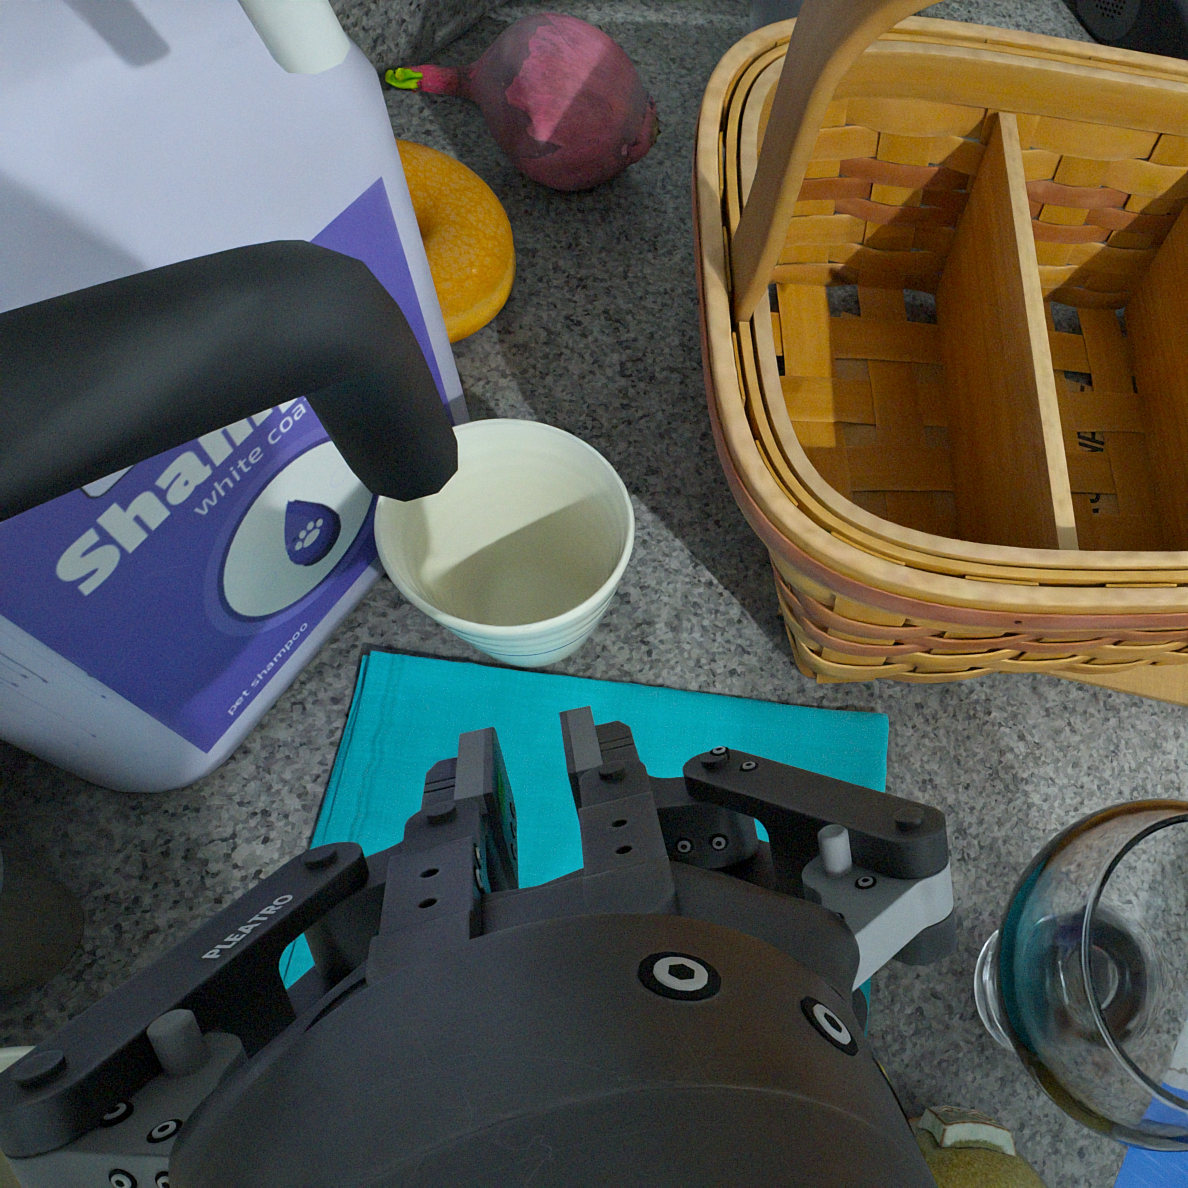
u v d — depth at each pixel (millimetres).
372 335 51
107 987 340
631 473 459
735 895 156
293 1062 98
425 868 158
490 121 456
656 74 542
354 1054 94
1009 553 336
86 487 241
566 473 378
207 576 300
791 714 438
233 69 229
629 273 495
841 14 250
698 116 368
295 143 250
